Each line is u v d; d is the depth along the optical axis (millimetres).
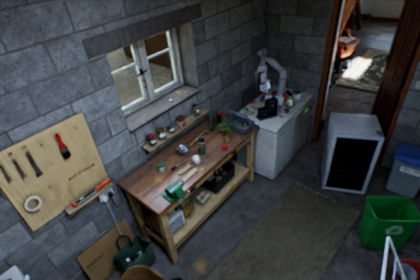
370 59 6480
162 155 2915
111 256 2808
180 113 3024
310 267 2671
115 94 2324
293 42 3636
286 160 3755
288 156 3765
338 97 5244
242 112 3516
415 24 2973
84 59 2028
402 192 3228
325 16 3224
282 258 2770
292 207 3269
